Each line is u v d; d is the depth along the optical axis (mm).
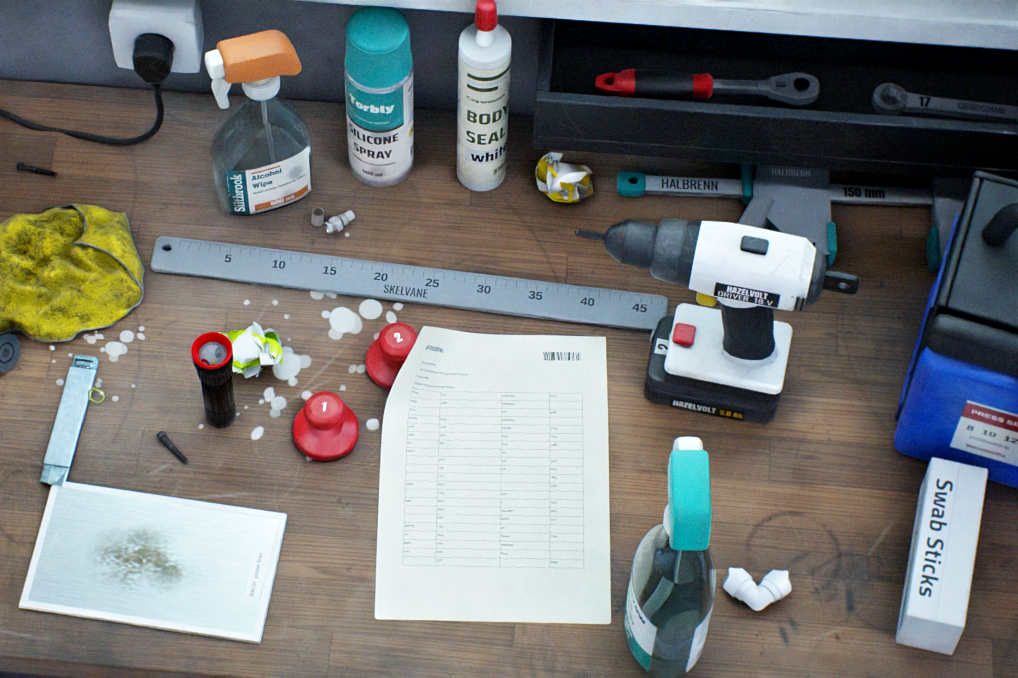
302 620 2223
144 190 2473
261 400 2343
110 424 2332
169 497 2286
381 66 2307
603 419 2324
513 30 2402
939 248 2388
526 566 2245
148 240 2441
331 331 2382
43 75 2542
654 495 2283
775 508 2274
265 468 2305
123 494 2288
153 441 2322
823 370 2350
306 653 2206
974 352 2120
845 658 2194
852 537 2257
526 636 2211
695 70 2388
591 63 2395
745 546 2254
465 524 2270
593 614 2220
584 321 2377
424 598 2231
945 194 2426
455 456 2307
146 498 2286
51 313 2367
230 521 2272
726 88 2352
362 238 2438
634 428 2320
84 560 2254
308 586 2240
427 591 2235
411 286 2401
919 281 2400
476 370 2355
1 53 2517
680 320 2300
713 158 2351
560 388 2344
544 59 2326
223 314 2394
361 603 2230
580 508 2276
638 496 2283
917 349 2289
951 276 2138
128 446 2320
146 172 2484
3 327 2383
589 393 2340
